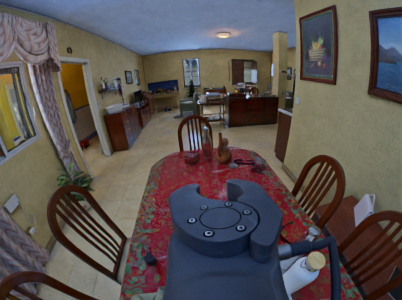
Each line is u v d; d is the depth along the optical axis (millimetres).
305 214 637
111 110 2779
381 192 654
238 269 54
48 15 869
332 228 725
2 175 638
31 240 773
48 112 1210
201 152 1302
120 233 820
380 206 646
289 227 592
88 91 2313
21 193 834
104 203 1762
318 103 1326
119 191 1990
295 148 1879
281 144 2361
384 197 621
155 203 797
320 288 318
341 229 695
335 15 716
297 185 820
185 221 80
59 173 1472
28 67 831
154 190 894
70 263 939
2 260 372
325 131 1286
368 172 791
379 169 686
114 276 601
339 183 513
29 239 747
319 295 296
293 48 4727
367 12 435
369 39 537
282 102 4021
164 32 3153
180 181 967
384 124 620
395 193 530
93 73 2334
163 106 6709
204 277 50
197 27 3039
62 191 502
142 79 5962
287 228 590
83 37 1803
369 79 650
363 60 665
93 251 1124
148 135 3967
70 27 1399
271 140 3222
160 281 425
